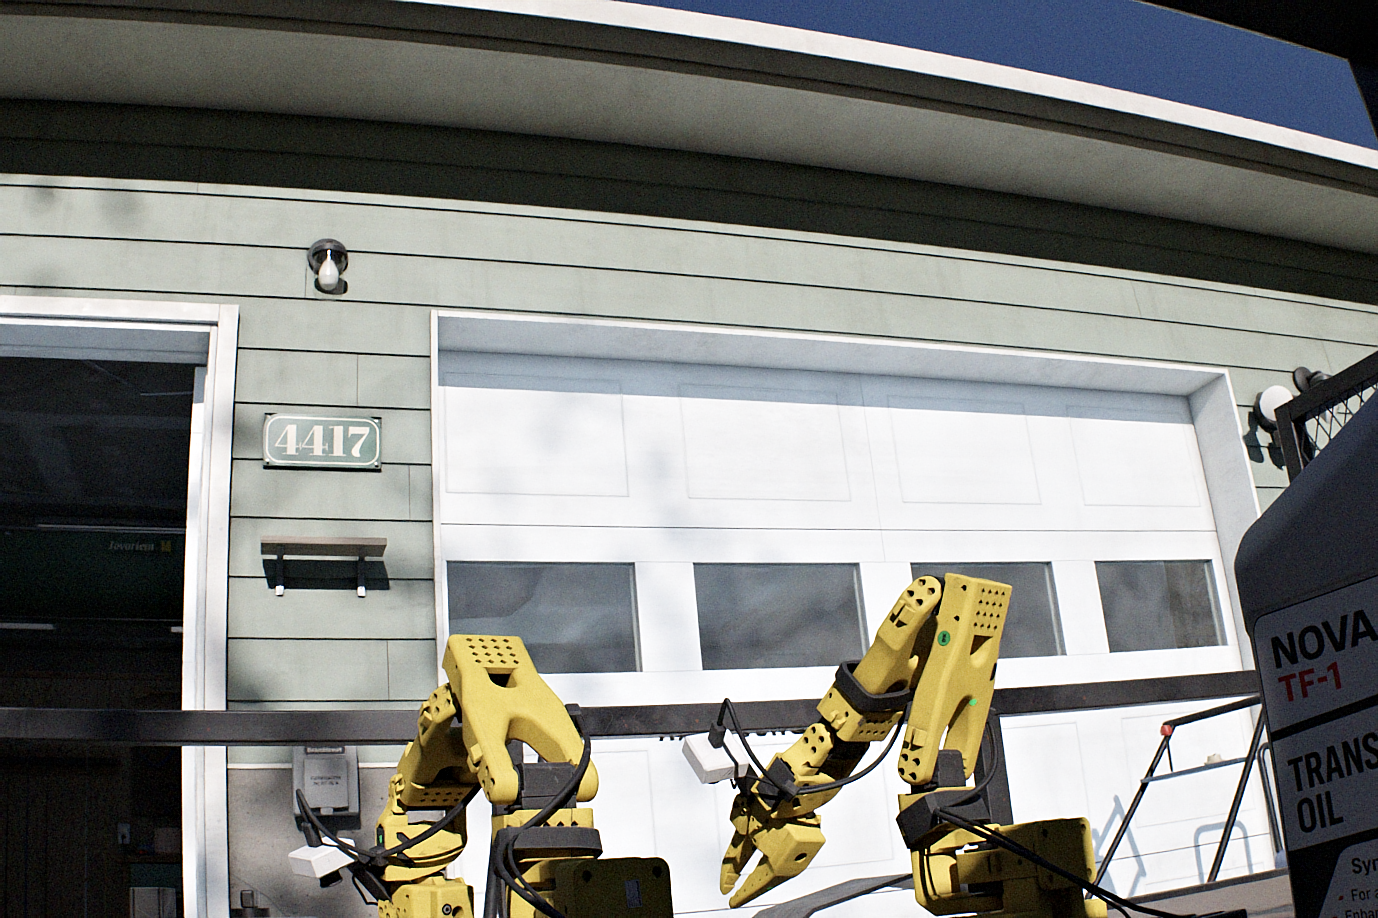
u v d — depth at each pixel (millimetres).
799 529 3726
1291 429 1897
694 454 3688
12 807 6511
